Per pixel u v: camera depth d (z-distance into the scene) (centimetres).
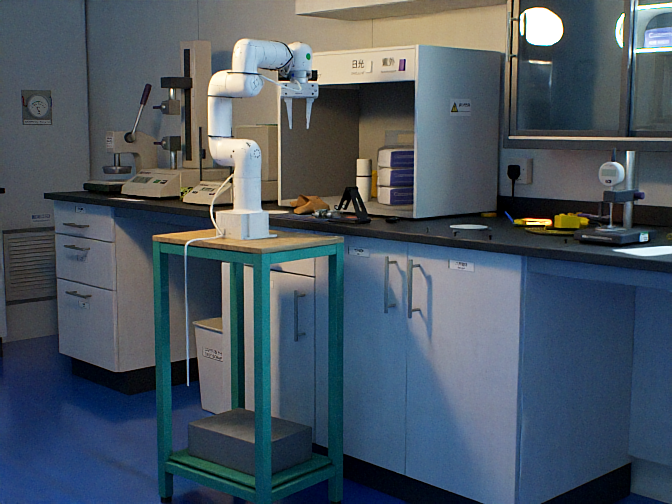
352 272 295.6
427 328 275.1
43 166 517.8
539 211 322.0
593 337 277.1
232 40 436.3
